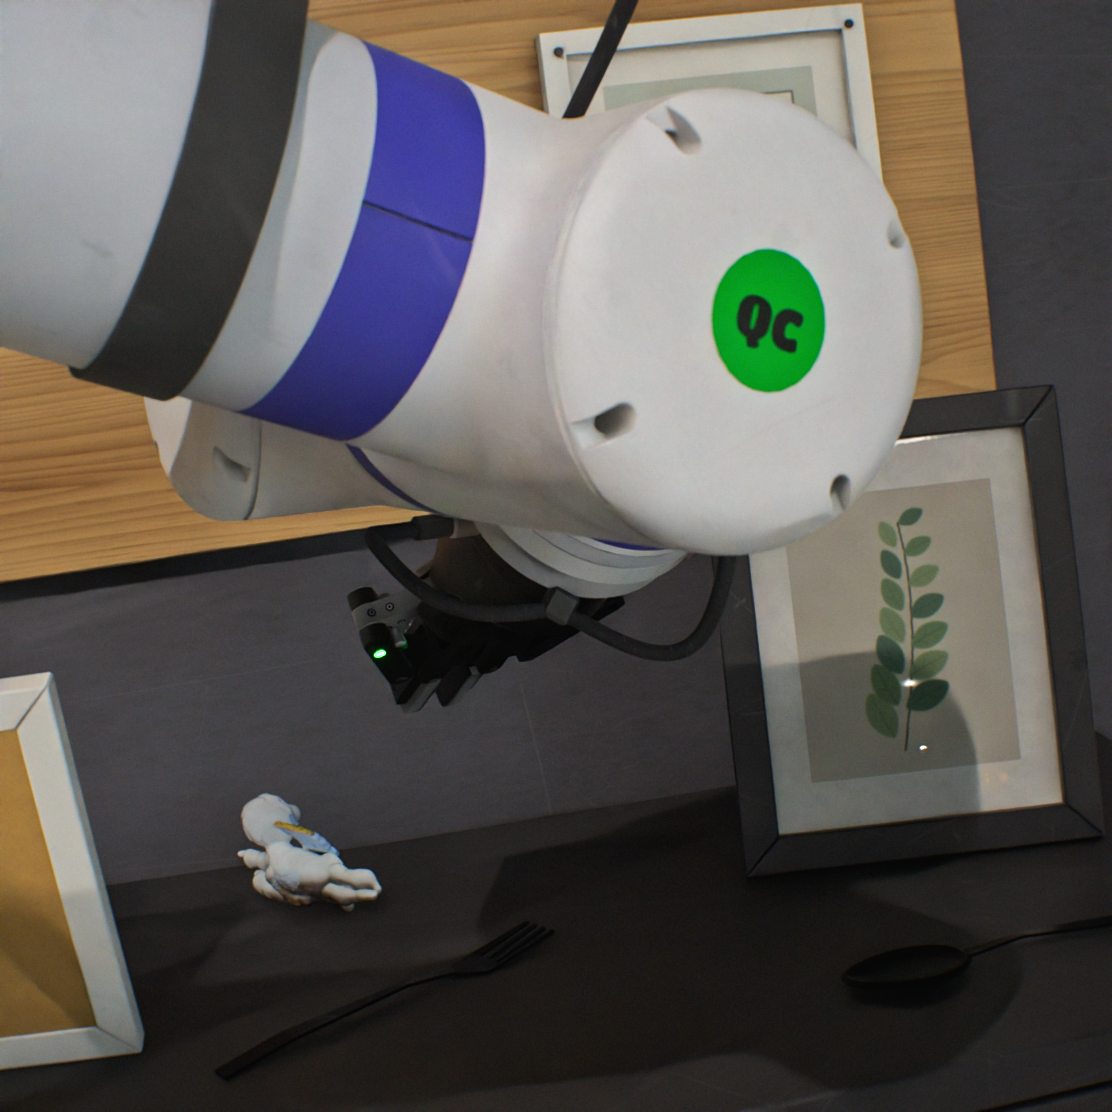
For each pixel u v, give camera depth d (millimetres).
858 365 365
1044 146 1080
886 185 1047
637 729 1100
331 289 334
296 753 1072
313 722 1071
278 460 467
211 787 1068
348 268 333
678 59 1005
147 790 1062
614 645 635
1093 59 1075
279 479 473
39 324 324
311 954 901
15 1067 794
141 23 310
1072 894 844
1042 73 1072
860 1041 722
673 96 349
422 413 361
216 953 917
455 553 676
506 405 355
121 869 1068
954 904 855
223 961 905
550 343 334
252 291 328
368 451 433
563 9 1004
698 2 1014
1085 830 907
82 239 310
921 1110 688
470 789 1091
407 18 992
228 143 314
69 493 1007
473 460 380
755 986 793
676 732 1104
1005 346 1096
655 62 1003
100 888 768
